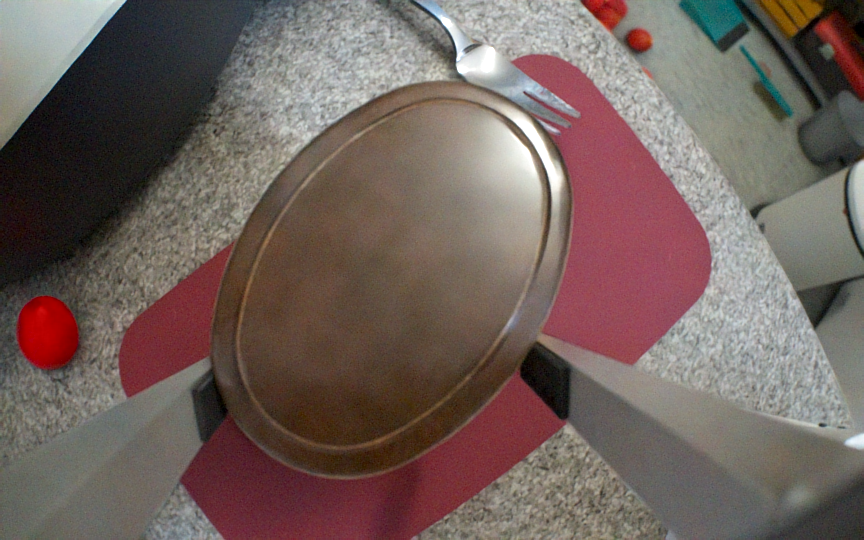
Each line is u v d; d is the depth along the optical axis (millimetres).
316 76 233
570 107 217
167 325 202
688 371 220
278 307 100
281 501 192
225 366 98
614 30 1285
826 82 1209
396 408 99
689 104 1261
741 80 1305
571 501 205
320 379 99
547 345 118
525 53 244
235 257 103
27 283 200
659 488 63
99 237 209
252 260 103
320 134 110
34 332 164
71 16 101
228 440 195
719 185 241
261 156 223
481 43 235
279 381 98
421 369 101
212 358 99
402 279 104
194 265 211
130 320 203
